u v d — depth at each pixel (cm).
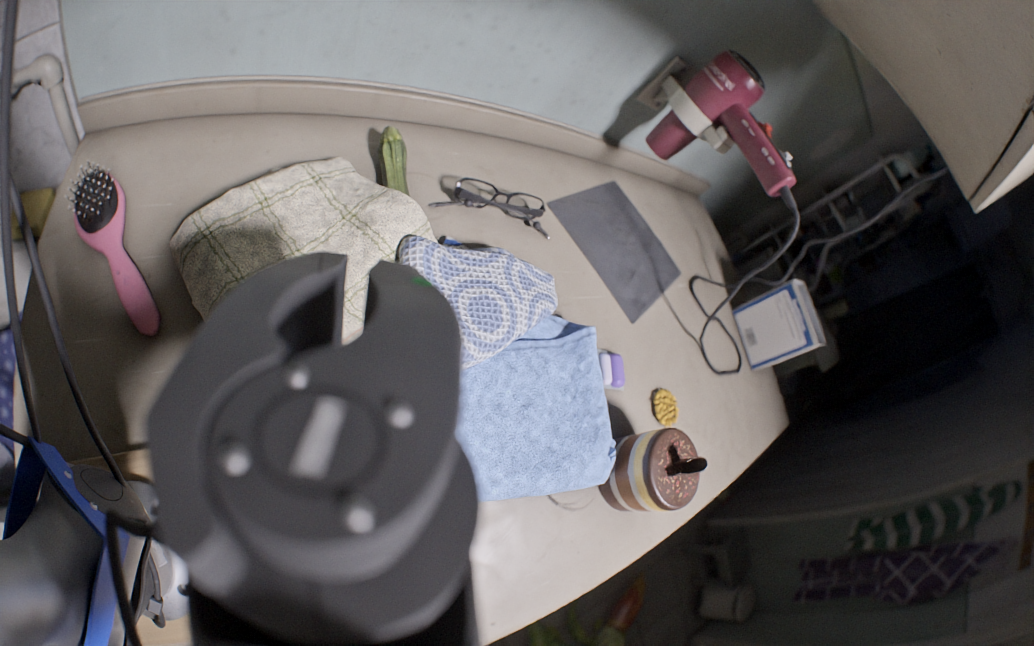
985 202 15.1
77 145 15.7
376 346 7.9
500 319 30.7
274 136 30.9
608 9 32.3
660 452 31.7
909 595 57.3
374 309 10.8
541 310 35.1
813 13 30.0
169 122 23.7
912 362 187.0
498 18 31.4
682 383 49.3
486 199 39.2
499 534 28.8
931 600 51.7
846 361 247.9
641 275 53.3
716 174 75.0
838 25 26.6
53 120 10.8
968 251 147.7
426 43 32.2
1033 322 79.3
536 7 30.9
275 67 27.2
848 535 93.4
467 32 32.3
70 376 7.1
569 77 42.4
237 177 27.3
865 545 82.2
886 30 15.5
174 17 14.6
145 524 5.2
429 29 30.6
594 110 49.6
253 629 5.5
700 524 160.3
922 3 7.1
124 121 19.3
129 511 8.6
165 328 20.1
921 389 158.4
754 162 36.0
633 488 31.7
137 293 18.0
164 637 10.1
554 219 47.9
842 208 88.2
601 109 49.7
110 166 18.5
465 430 27.6
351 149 35.6
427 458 5.9
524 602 27.0
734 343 61.8
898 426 137.3
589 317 44.2
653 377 46.4
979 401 85.8
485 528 28.5
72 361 13.5
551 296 37.4
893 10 11.6
